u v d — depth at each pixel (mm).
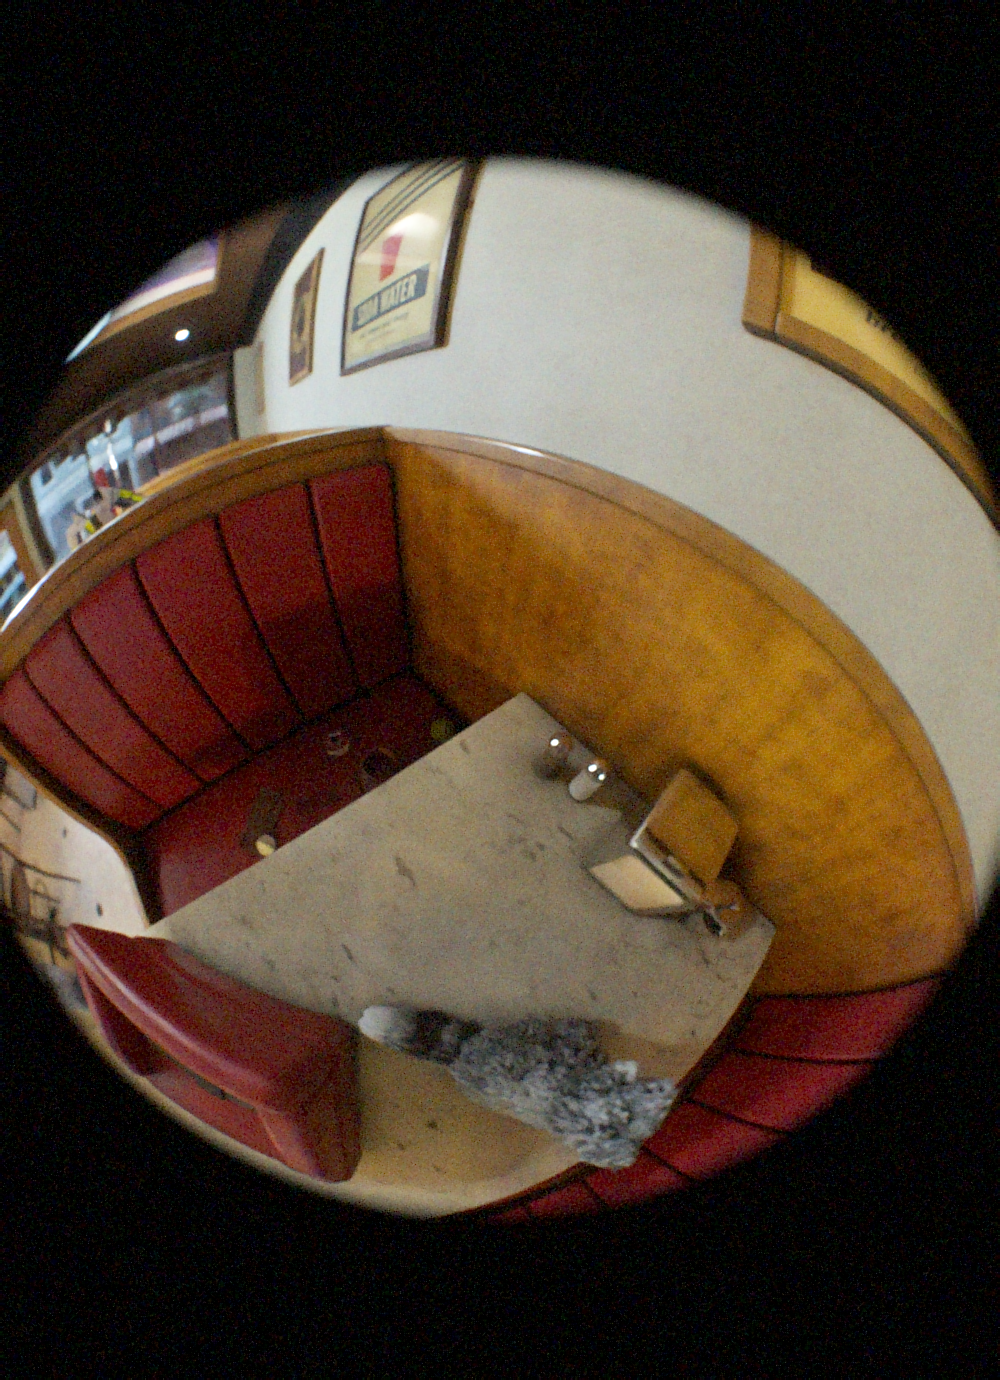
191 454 1455
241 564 405
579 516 303
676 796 291
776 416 108
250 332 763
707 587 237
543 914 323
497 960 280
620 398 199
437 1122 98
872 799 141
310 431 702
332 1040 137
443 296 190
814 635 162
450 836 379
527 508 348
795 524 152
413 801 403
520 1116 80
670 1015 214
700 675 285
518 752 472
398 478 512
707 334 93
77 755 222
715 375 121
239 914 247
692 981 246
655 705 351
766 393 100
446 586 578
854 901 150
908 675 99
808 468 115
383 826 374
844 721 164
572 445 271
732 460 165
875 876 126
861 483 80
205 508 322
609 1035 205
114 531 188
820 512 127
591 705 440
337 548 531
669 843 257
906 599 84
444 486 434
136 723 352
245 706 566
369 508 522
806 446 104
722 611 236
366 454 478
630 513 258
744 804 292
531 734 495
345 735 737
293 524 435
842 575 135
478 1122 104
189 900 382
